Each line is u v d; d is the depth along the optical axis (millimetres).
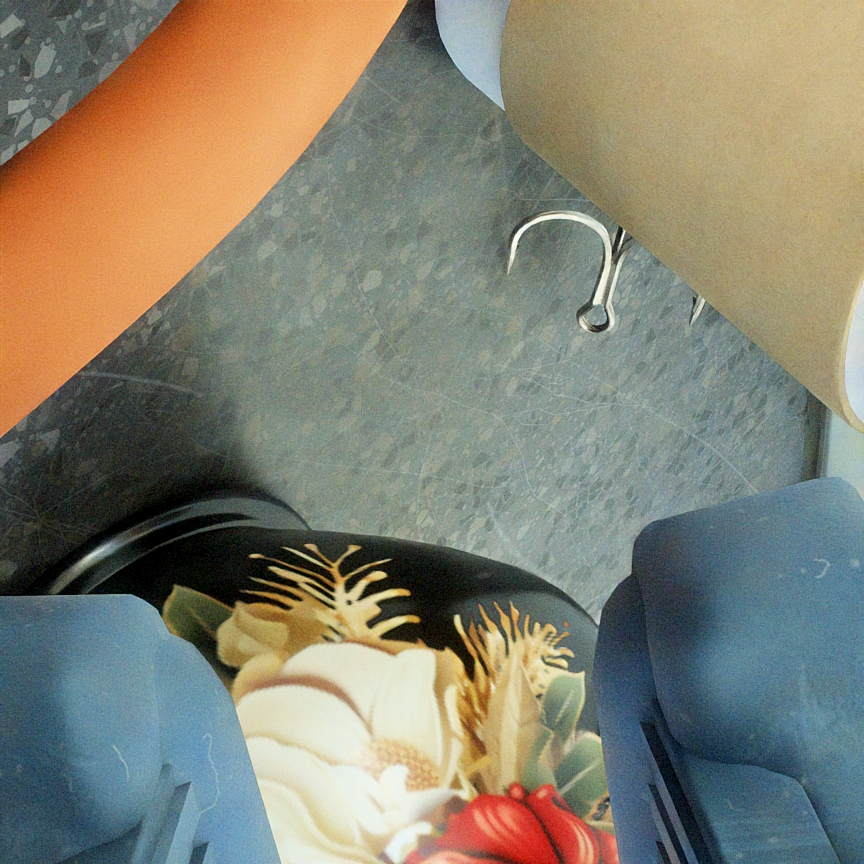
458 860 234
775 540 111
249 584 253
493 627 255
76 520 264
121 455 264
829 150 212
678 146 226
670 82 225
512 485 346
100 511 267
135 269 147
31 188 145
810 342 222
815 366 225
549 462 351
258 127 154
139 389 259
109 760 110
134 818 112
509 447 338
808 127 213
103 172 147
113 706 112
